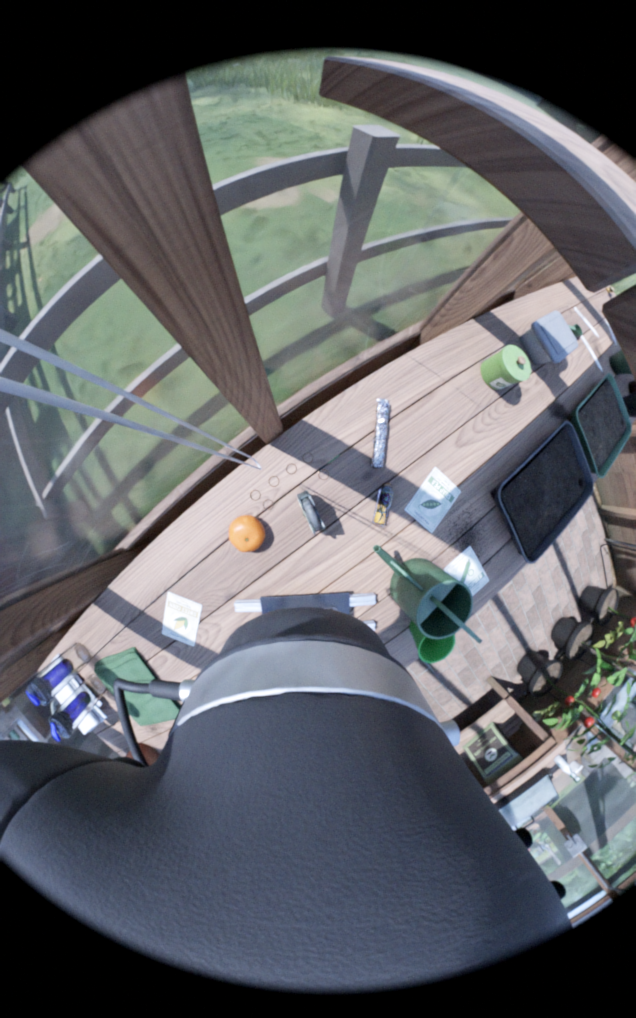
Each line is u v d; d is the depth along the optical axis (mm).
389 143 256
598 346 589
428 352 544
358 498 569
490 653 1603
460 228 917
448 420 568
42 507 864
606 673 1309
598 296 565
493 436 583
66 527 1224
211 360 163
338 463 556
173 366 951
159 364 879
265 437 494
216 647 579
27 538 1184
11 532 675
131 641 556
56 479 881
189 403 1236
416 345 815
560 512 589
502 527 614
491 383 548
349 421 548
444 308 585
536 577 1568
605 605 1423
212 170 920
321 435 546
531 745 1337
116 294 1061
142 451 1237
